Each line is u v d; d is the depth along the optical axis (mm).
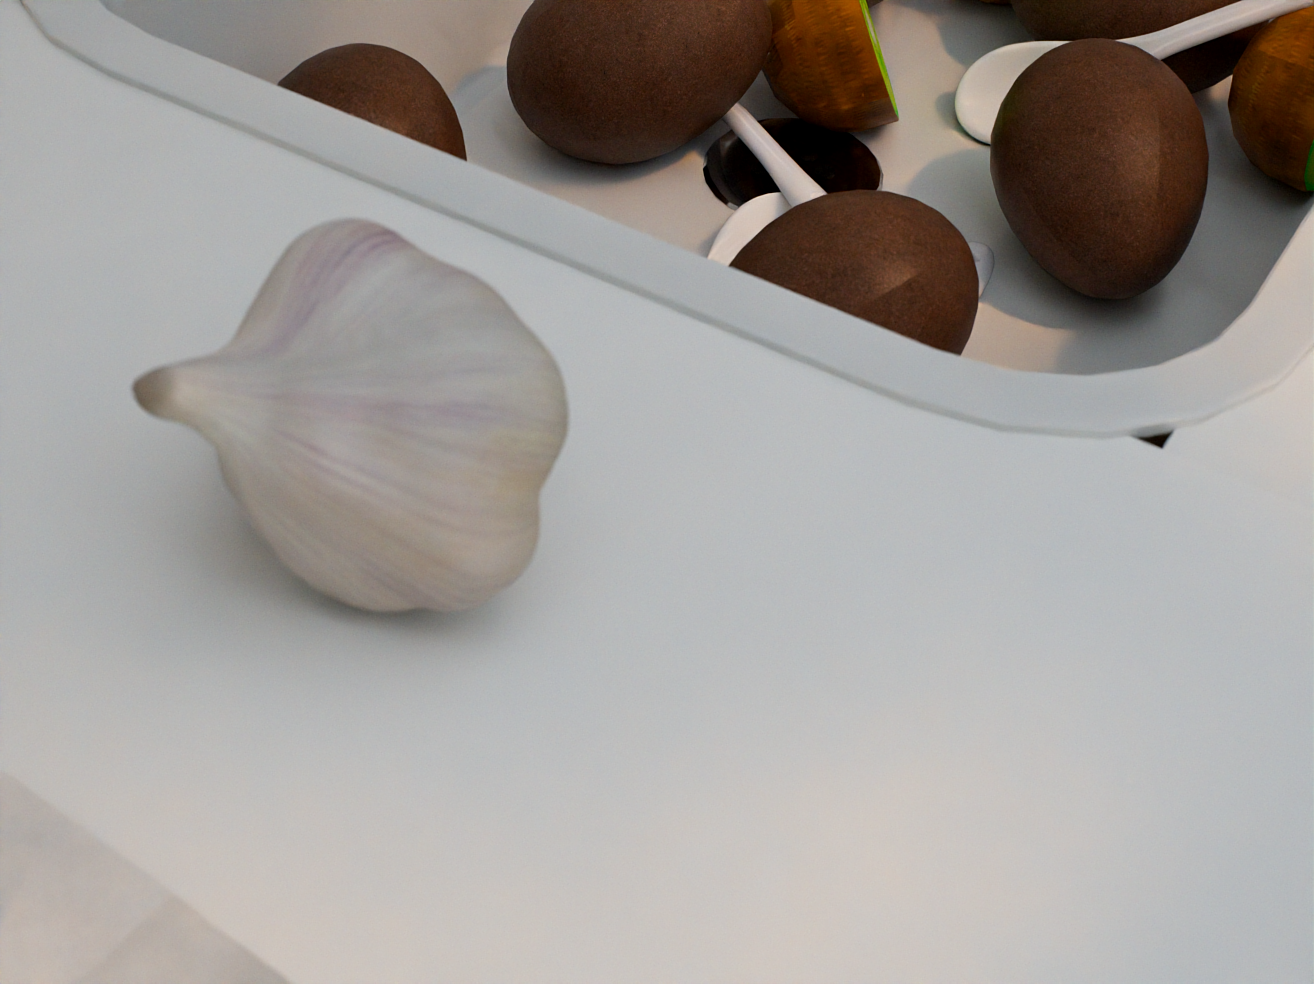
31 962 313
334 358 334
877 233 532
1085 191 578
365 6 617
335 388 331
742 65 619
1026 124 591
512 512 339
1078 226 580
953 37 704
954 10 715
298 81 567
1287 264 435
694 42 609
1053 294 613
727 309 419
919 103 677
